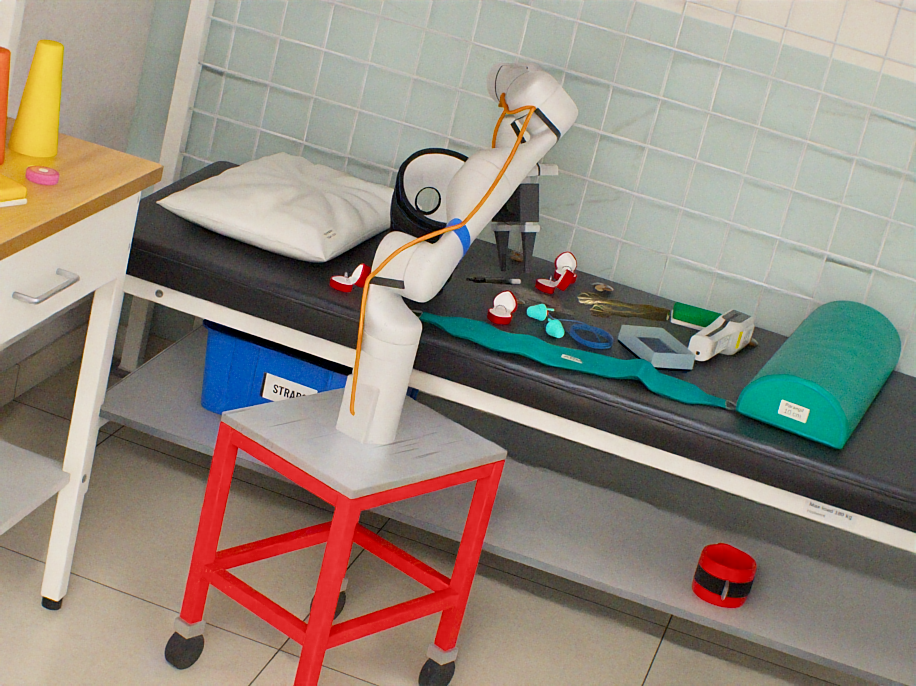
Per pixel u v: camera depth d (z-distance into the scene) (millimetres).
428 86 4191
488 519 3370
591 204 4157
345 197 3833
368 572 3856
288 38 4181
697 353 3659
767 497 3399
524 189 3675
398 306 3199
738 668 3829
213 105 4341
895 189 3968
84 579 3569
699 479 3425
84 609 3469
